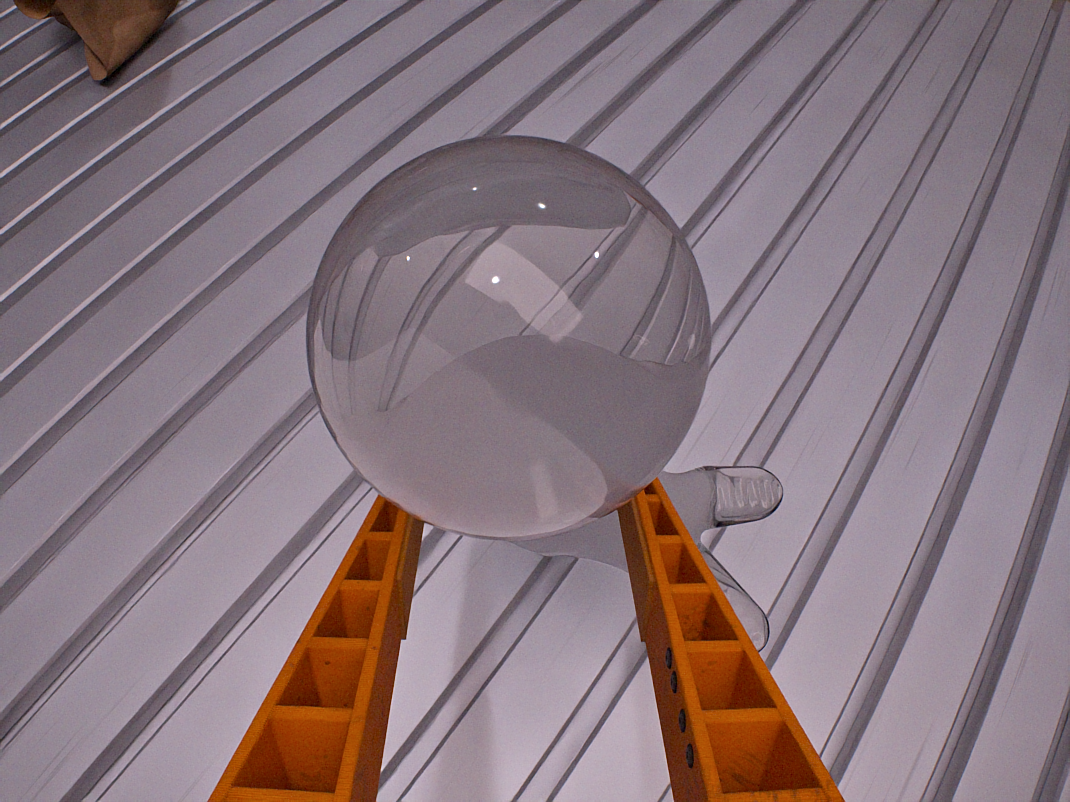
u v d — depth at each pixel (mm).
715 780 99
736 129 405
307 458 294
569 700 252
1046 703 253
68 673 257
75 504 279
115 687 245
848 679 258
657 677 133
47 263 341
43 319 322
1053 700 254
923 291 352
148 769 232
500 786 236
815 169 392
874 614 270
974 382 326
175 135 386
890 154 403
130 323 323
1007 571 280
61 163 374
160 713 252
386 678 126
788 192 382
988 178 417
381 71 419
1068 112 441
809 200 396
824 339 349
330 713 108
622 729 247
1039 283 361
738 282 348
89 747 234
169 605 261
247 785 100
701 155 392
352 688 124
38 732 234
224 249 346
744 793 97
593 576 274
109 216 359
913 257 363
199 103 400
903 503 294
